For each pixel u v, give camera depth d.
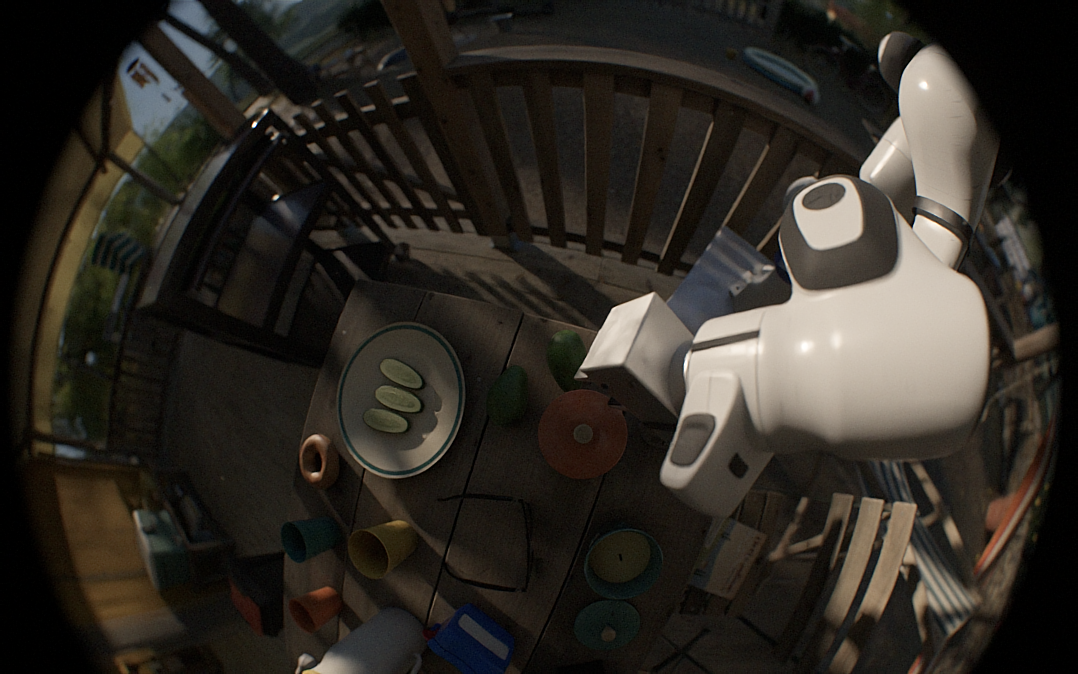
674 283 1.215
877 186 0.161
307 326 1.234
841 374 0.082
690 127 1.392
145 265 1.074
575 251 1.306
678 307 0.637
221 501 1.393
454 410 0.443
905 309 0.054
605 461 0.331
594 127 0.590
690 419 0.149
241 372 1.539
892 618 0.550
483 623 0.364
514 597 0.394
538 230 1.179
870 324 0.070
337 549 0.445
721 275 0.635
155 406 1.532
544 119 0.605
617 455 0.331
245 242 0.827
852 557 0.308
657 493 0.396
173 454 1.640
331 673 0.205
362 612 0.415
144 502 0.939
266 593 0.789
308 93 2.690
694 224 0.805
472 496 0.398
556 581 0.391
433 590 0.411
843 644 0.209
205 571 1.103
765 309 0.134
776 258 0.444
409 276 1.411
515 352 0.464
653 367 0.187
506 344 0.468
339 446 0.480
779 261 0.452
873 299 0.070
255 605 0.697
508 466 0.434
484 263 1.359
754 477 0.149
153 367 1.465
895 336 0.058
